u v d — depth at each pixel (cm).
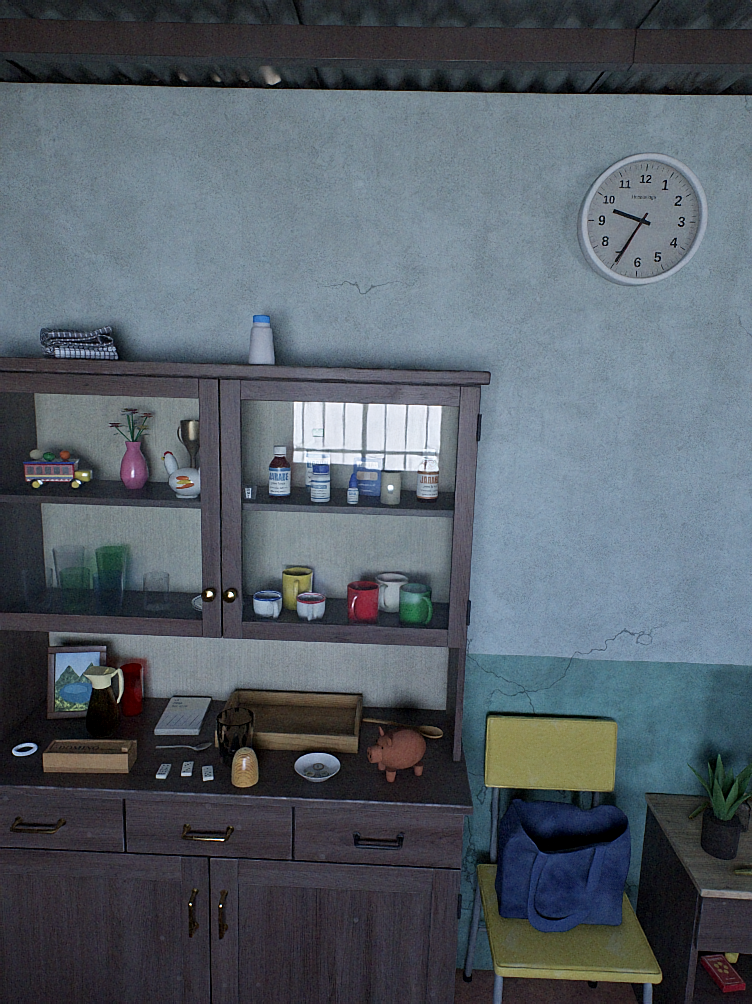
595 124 170.6
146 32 136.4
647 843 202.0
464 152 172.7
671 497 186.7
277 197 176.1
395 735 164.8
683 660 194.9
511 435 185.1
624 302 178.1
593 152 171.7
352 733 183.3
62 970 170.4
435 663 196.8
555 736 193.6
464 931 213.4
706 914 168.0
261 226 177.6
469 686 198.9
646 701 197.5
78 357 161.8
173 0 128.8
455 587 163.0
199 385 156.4
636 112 169.8
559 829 182.7
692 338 178.9
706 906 167.6
